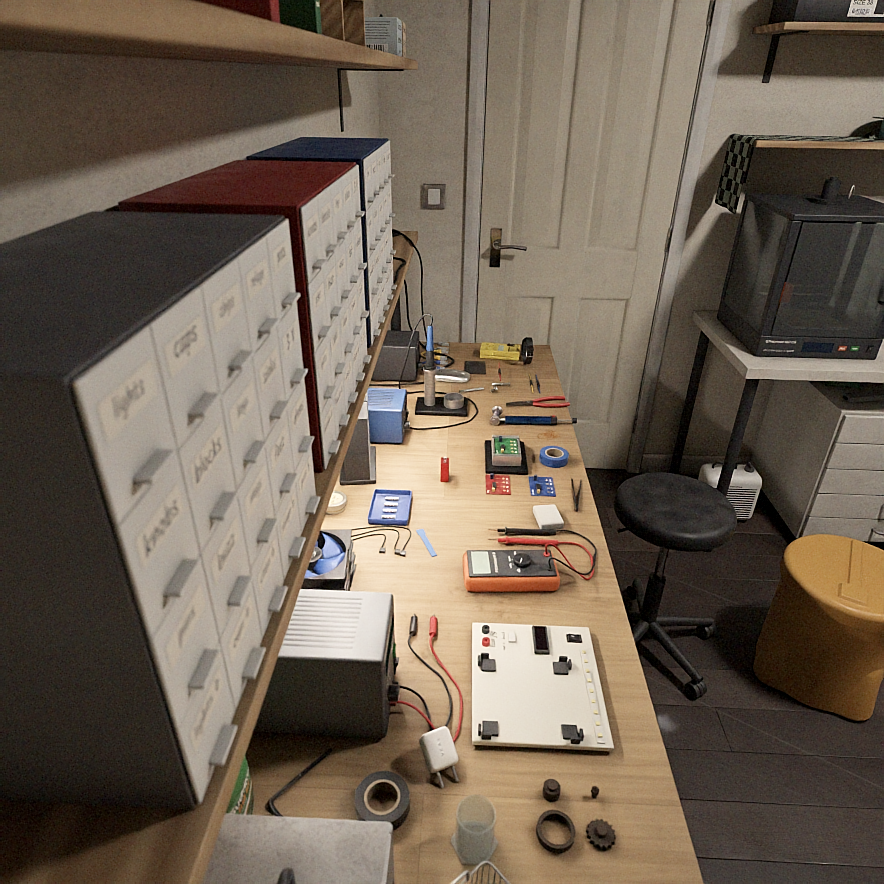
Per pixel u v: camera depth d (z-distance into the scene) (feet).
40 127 1.616
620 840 2.314
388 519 3.889
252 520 1.538
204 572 1.260
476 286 8.474
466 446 4.758
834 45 6.987
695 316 8.385
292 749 2.608
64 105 1.709
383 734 2.625
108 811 1.269
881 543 8.282
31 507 0.913
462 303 8.597
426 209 8.020
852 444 7.382
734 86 7.218
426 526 3.908
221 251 1.397
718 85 7.220
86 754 1.198
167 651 1.103
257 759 2.568
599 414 9.356
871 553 6.115
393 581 3.480
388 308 3.881
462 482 4.336
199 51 1.372
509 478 4.378
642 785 2.495
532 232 8.120
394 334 5.815
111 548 0.945
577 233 8.091
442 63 7.232
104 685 1.098
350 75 5.690
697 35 7.002
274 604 1.702
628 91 7.305
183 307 1.123
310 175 2.455
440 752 2.502
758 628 7.015
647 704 2.818
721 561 7.982
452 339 8.856
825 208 6.625
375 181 3.371
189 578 1.116
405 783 2.424
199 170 2.576
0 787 1.264
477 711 2.730
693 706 6.136
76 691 1.109
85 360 0.863
